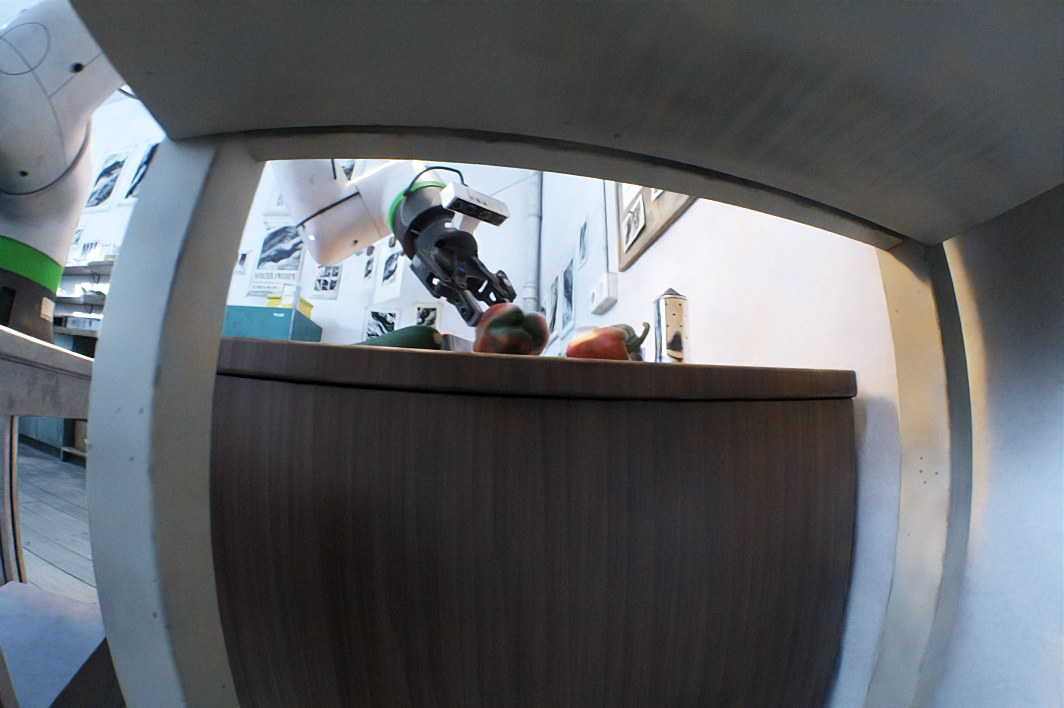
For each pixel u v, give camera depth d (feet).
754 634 0.963
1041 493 0.496
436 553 0.873
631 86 0.460
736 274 2.127
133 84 0.311
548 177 8.975
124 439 0.359
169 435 0.414
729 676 0.918
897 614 0.655
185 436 0.454
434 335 1.424
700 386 1.065
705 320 2.438
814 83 0.398
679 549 0.984
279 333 6.396
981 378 0.759
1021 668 0.348
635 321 3.577
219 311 0.552
